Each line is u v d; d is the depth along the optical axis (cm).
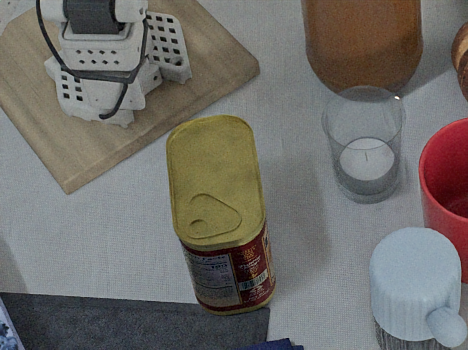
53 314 80.1
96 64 80.3
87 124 88.0
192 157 76.5
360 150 82.8
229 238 72.1
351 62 83.3
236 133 77.3
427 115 86.3
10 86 91.3
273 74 90.5
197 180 75.2
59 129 88.1
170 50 89.0
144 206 84.9
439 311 67.8
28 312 80.4
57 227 84.8
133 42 78.8
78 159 86.1
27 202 86.5
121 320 79.1
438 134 75.2
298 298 78.8
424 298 67.4
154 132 87.5
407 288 67.7
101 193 86.1
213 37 91.4
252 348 76.0
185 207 73.8
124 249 82.9
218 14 95.0
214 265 73.6
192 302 79.7
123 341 78.2
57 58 81.9
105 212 85.0
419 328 69.7
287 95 89.1
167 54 88.8
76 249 83.4
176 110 87.6
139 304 79.7
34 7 96.1
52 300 80.8
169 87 89.0
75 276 82.1
